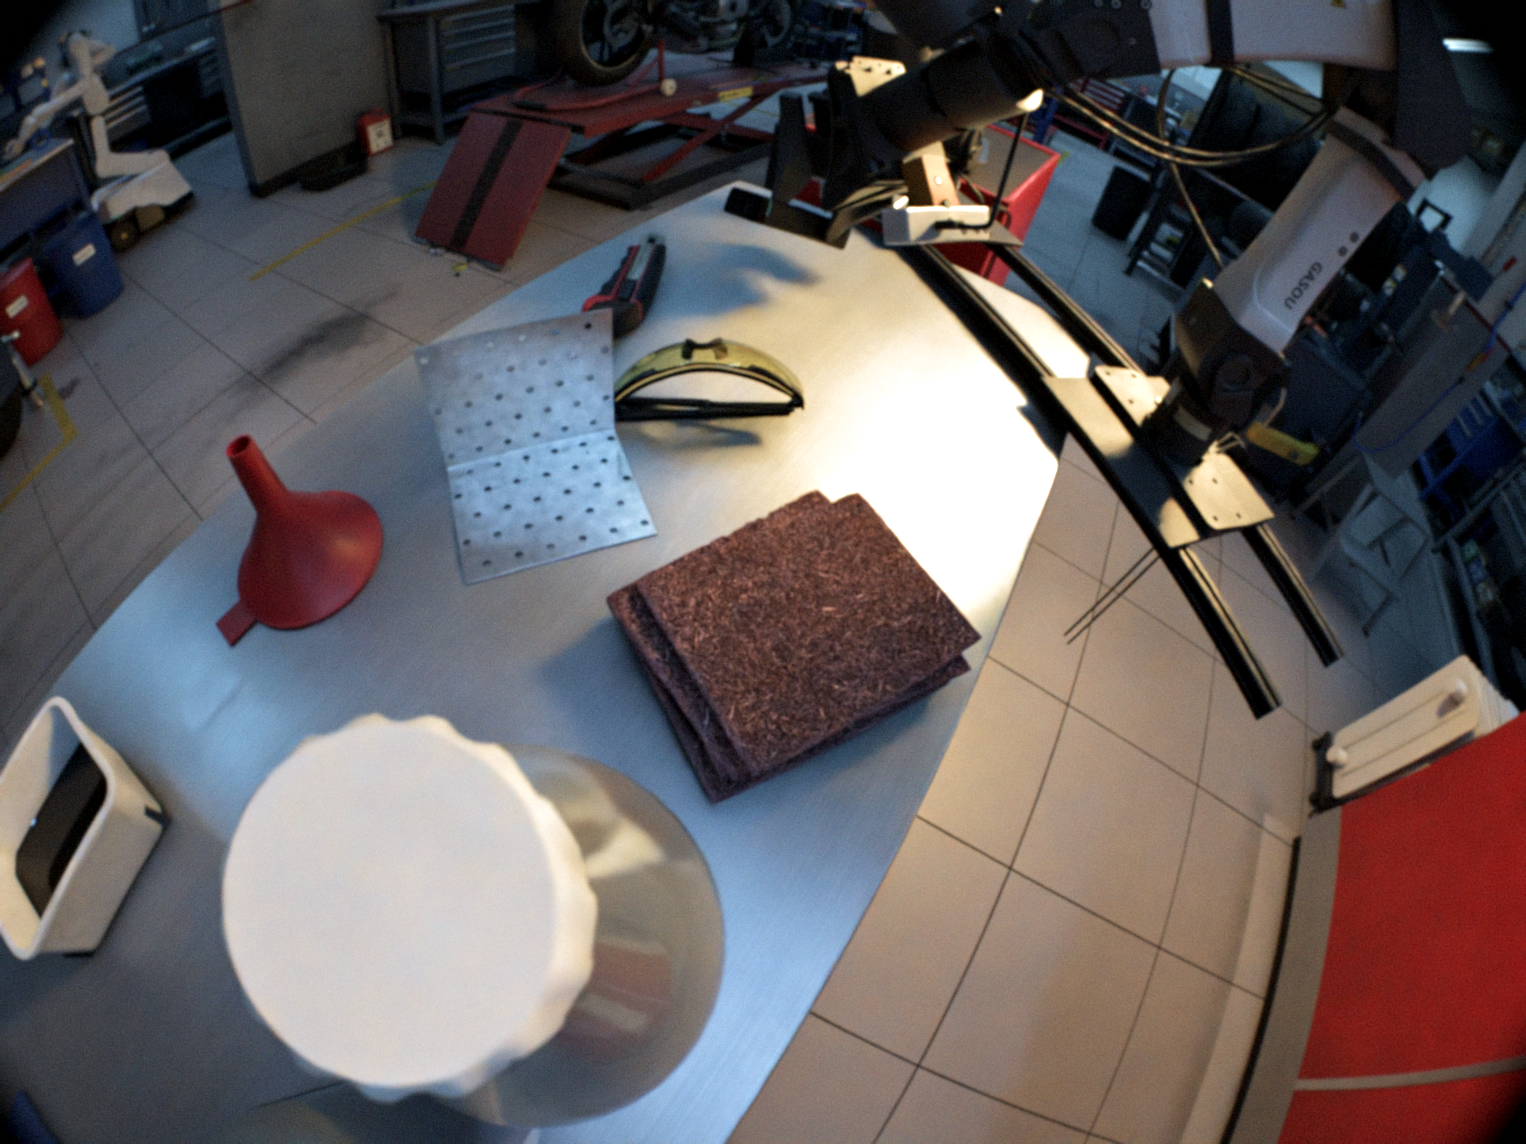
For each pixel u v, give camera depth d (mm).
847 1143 854
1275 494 2089
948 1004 1019
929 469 456
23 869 172
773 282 573
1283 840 1273
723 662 306
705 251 592
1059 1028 998
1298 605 442
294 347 1733
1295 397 1806
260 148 2202
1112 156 5490
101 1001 171
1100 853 1216
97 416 1461
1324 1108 633
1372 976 742
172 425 1483
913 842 1190
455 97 2747
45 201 1348
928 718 346
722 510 404
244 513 349
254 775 265
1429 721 1011
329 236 2174
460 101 2822
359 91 2486
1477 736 845
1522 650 1610
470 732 303
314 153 2528
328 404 1603
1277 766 1397
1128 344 2521
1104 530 1768
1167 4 195
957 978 1047
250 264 2026
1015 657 1465
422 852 50
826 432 460
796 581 337
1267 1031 929
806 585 335
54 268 1472
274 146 2271
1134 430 492
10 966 152
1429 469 2568
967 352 557
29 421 1401
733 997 254
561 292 520
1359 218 249
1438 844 751
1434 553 2294
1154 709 1442
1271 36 185
